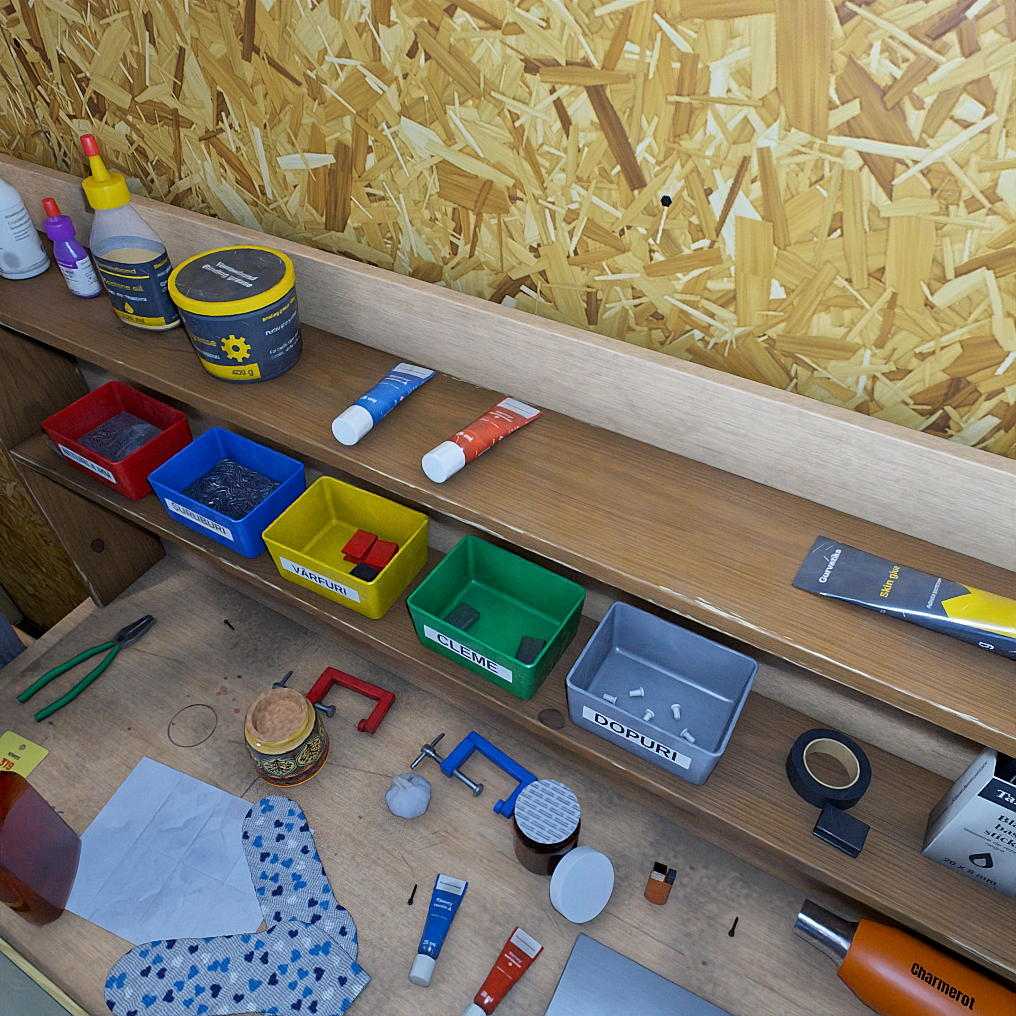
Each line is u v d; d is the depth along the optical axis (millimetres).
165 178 703
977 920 535
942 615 425
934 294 431
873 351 468
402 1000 762
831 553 474
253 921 813
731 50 408
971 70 363
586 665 634
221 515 731
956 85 369
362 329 636
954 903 543
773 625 441
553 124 484
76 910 822
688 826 869
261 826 880
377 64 521
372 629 711
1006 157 376
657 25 419
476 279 591
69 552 1020
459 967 782
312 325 665
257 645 1057
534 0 444
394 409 582
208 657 1044
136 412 895
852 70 387
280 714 900
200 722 976
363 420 544
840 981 771
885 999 716
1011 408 448
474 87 495
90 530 1036
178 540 797
